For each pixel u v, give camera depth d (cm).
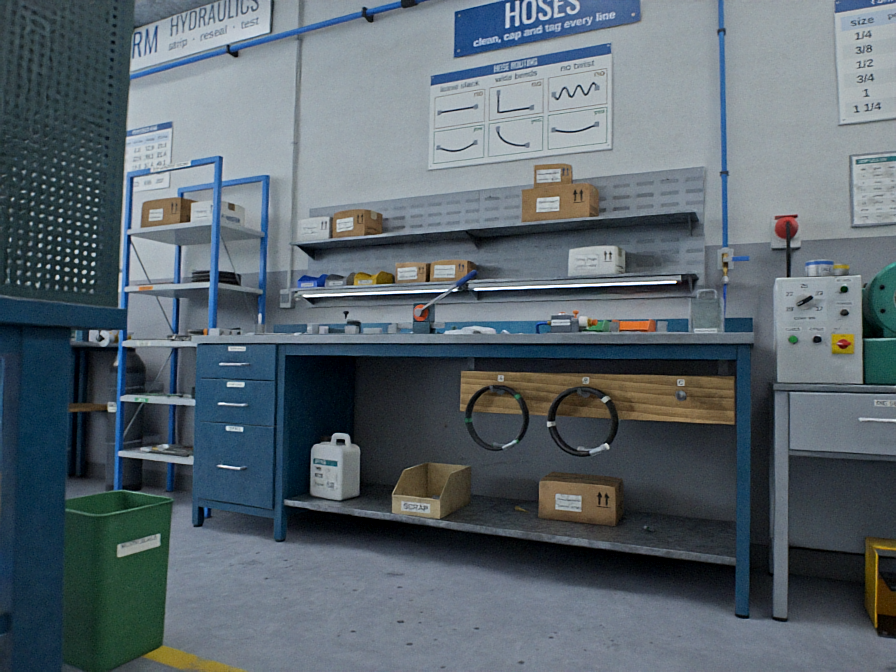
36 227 128.2
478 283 285.1
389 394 323.3
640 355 216.0
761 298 252.4
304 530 298.1
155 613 169.4
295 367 288.9
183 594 211.8
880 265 235.2
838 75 243.4
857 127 240.4
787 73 251.9
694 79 267.3
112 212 144.4
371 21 337.7
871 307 202.8
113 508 183.4
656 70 274.2
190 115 394.5
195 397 302.6
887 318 200.2
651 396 223.8
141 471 381.4
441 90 318.4
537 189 275.8
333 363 315.3
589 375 233.5
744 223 256.4
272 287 359.1
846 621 195.4
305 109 355.5
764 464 249.0
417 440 315.2
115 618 158.3
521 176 298.6
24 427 128.1
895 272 199.8
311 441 299.1
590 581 233.2
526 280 274.1
